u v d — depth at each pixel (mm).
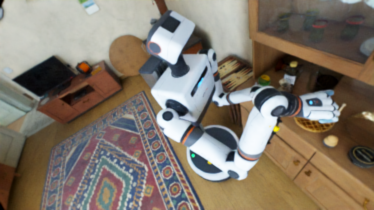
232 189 1408
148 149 1972
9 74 2403
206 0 1579
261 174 1410
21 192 2204
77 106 2780
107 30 2691
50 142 2744
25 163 2594
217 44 1930
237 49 1618
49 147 2661
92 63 2881
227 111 1966
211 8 1586
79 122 2849
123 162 1966
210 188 1470
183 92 628
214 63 871
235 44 1596
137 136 2170
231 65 1635
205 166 1361
